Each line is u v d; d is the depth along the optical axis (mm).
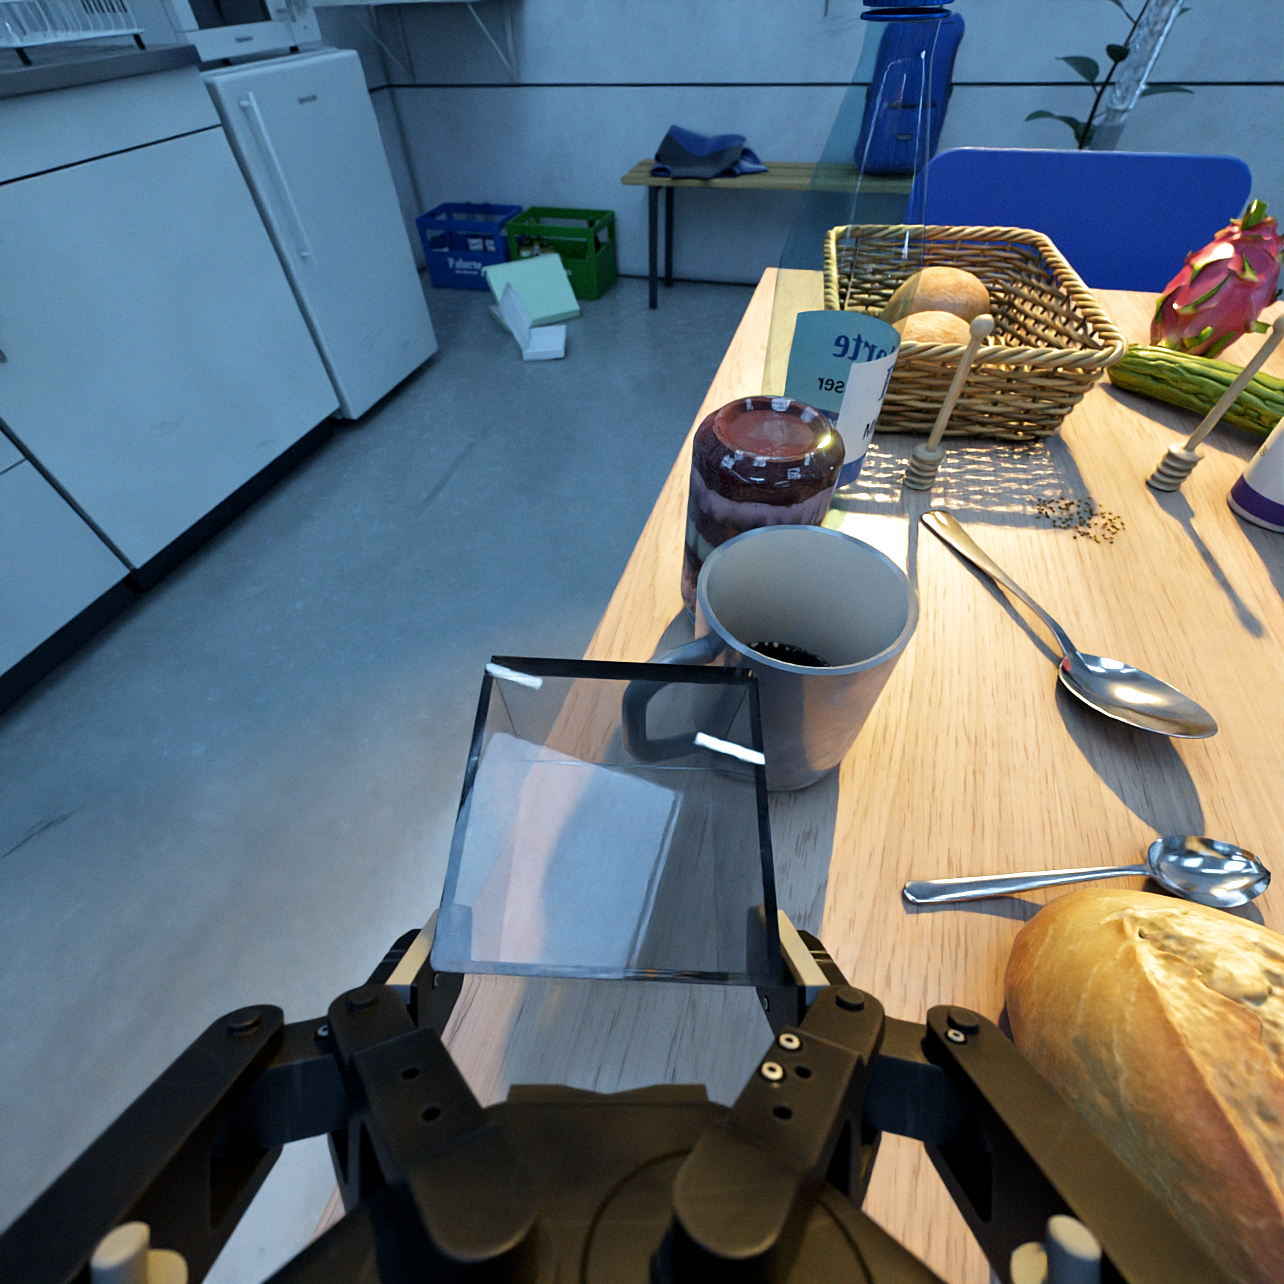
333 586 1464
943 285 501
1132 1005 156
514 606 1397
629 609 348
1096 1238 68
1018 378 403
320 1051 104
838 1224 70
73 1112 800
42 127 1054
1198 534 373
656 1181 76
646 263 2736
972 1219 92
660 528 395
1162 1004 152
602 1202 72
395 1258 66
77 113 1096
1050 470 423
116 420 1264
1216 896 229
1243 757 273
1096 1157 79
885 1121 105
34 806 1100
